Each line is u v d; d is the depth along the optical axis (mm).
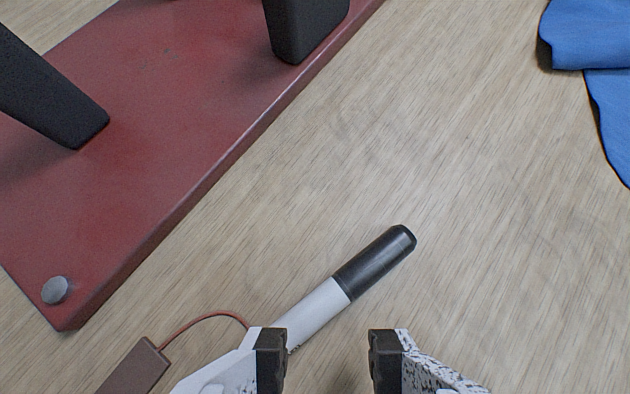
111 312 149
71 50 205
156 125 177
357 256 142
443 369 76
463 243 156
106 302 151
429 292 147
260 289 151
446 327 141
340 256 156
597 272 148
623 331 137
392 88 198
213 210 169
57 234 152
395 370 86
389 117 189
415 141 181
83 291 141
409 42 214
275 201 170
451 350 137
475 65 203
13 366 142
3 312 152
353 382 133
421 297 146
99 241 150
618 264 149
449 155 177
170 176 163
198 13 215
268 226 164
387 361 86
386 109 192
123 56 201
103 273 144
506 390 130
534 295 145
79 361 141
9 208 159
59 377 139
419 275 150
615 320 139
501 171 171
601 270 148
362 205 167
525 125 183
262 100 181
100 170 166
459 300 145
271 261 156
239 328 144
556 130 180
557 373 132
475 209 163
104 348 143
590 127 180
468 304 144
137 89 189
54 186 164
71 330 141
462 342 138
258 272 154
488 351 136
